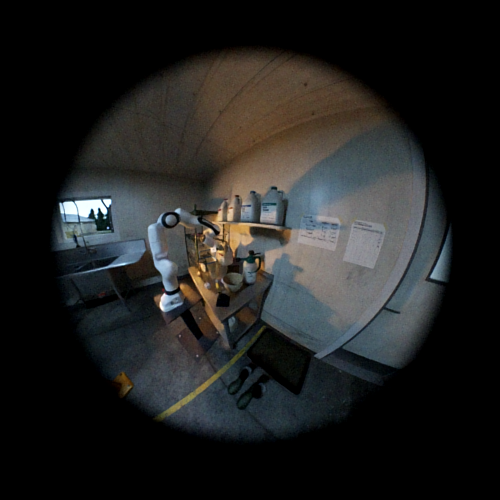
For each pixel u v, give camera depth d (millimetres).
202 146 657
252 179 803
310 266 582
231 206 796
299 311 667
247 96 207
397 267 175
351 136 194
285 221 669
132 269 944
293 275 685
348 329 357
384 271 233
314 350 540
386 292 211
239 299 556
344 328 381
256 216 690
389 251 212
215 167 1164
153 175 905
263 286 710
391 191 157
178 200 1410
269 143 577
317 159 393
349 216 361
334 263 461
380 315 244
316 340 538
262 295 850
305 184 502
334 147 292
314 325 563
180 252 1695
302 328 647
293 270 681
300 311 660
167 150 577
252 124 432
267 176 687
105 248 540
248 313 1024
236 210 795
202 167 1118
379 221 240
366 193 261
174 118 264
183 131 410
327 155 341
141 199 890
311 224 537
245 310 1070
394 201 158
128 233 840
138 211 904
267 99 220
